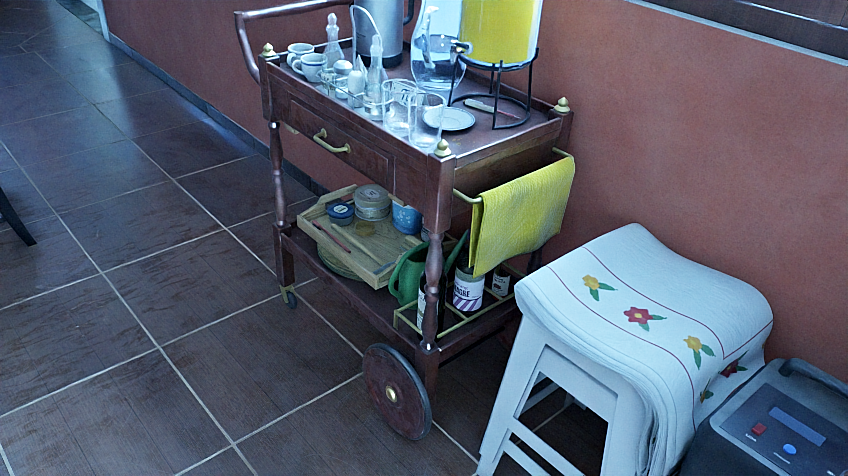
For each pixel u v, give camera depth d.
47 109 3.119
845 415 1.141
